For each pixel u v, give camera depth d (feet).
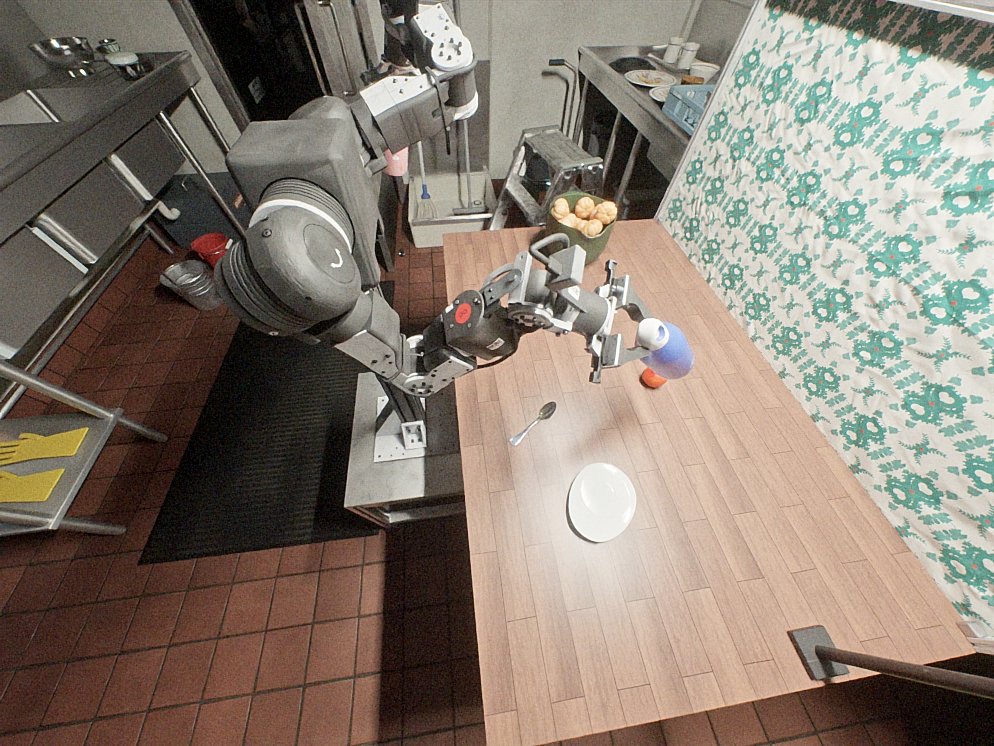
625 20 6.116
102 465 4.523
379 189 6.157
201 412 4.969
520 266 1.188
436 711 3.177
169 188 6.717
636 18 6.112
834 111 2.049
